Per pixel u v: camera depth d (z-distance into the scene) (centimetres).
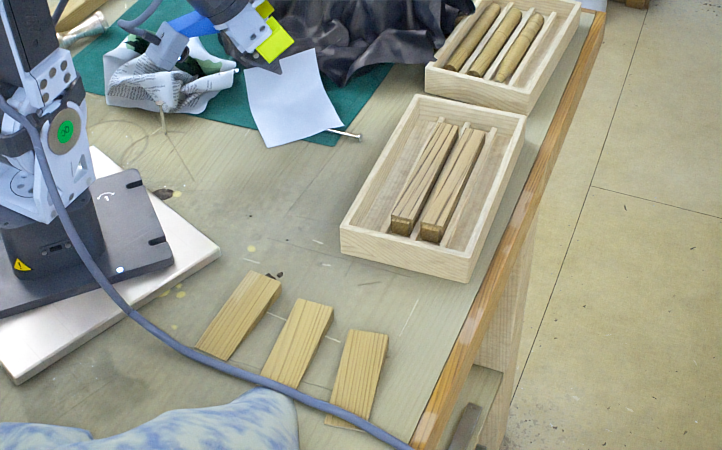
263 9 85.0
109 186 83.9
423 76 98.7
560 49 99.1
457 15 99.4
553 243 193.6
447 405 69.0
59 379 70.2
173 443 54.1
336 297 75.8
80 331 72.2
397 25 100.6
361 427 65.6
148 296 75.4
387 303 75.1
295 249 80.0
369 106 95.0
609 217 198.8
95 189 83.6
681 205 200.8
